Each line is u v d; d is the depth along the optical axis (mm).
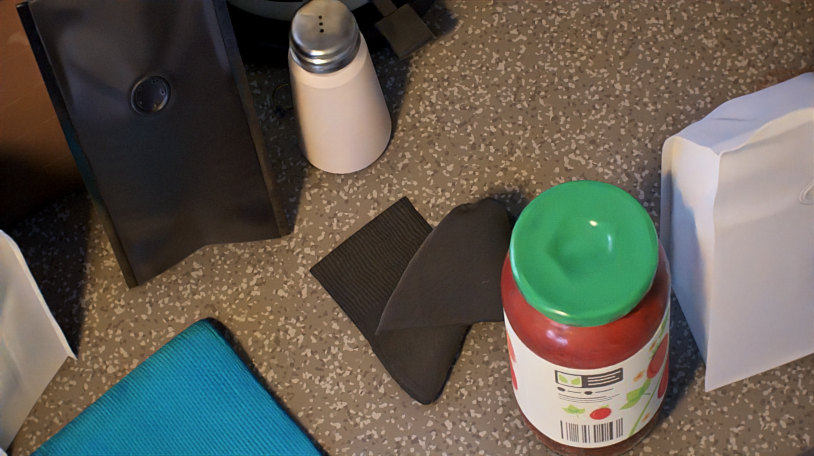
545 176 1189
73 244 1200
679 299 1139
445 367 1126
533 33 1237
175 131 1064
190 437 1122
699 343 1122
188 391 1129
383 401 1132
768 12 1227
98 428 1120
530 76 1223
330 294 1165
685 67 1215
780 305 1055
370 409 1130
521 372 1043
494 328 1146
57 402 1152
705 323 1079
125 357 1161
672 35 1226
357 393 1136
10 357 1101
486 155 1200
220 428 1122
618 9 1239
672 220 1087
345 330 1155
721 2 1234
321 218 1191
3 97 1117
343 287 1166
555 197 1000
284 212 1169
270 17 1221
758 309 1050
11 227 1210
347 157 1185
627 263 978
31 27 1007
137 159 1075
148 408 1125
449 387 1132
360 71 1138
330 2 1129
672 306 1141
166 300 1176
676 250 1096
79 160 1072
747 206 961
